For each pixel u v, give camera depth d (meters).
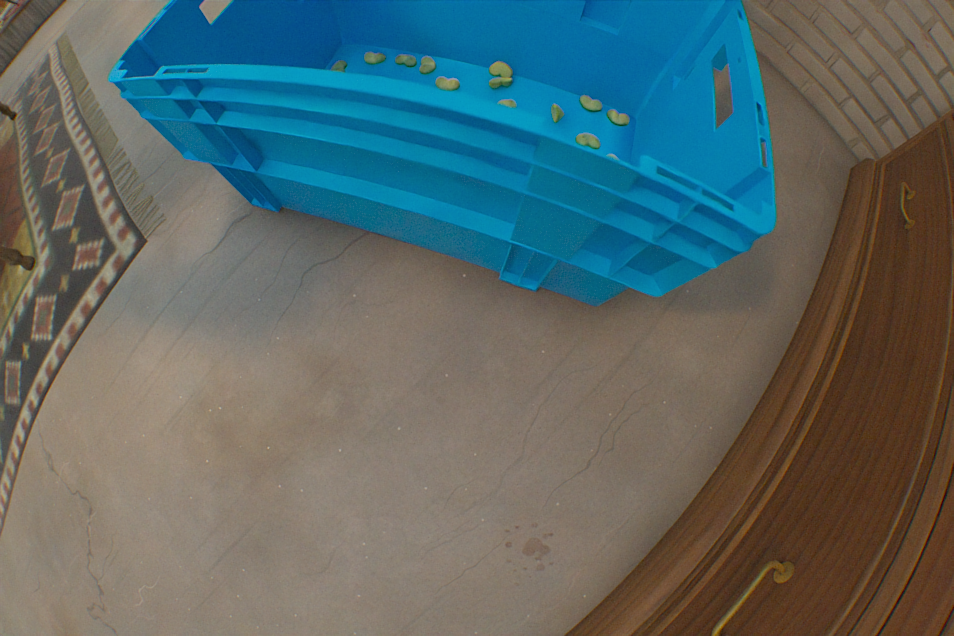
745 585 0.261
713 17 0.265
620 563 0.423
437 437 0.451
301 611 0.412
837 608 0.148
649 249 0.283
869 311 0.328
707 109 0.273
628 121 0.505
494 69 0.514
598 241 0.307
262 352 0.467
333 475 0.443
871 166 0.449
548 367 0.463
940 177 0.228
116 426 0.448
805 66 0.493
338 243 0.489
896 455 0.186
